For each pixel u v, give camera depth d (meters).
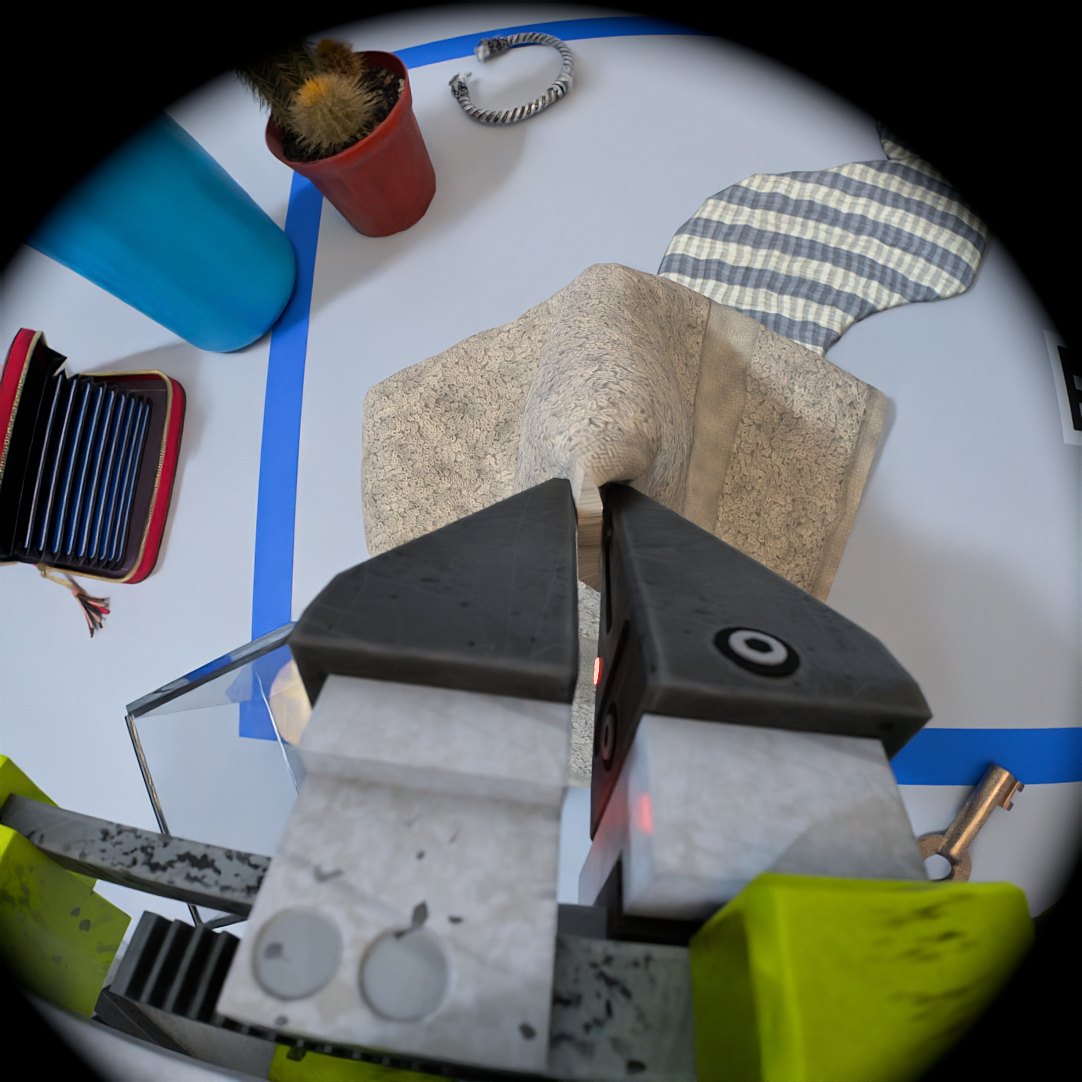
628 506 0.086
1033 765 0.172
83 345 0.284
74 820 0.055
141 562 0.254
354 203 0.213
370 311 0.239
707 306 0.183
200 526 0.256
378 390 0.208
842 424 0.181
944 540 0.183
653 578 0.062
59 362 0.232
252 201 0.211
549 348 0.127
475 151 0.230
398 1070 0.055
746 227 0.197
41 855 0.053
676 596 0.058
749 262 0.197
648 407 0.096
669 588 0.060
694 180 0.207
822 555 0.187
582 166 0.218
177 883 0.051
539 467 0.104
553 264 0.220
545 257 0.221
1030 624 0.174
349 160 0.185
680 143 0.209
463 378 0.206
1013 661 0.176
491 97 0.230
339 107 0.172
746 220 0.197
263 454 0.249
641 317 0.140
